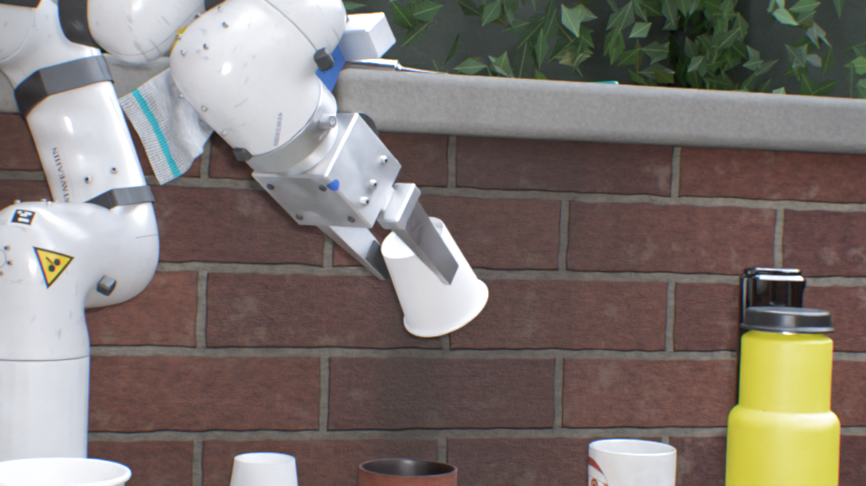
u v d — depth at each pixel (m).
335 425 1.233
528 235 1.274
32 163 1.161
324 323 1.228
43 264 0.934
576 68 1.691
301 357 1.224
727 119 1.293
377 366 1.241
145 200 1.061
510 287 1.271
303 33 0.895
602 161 1.290
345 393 1.235
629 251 1.299
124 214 1.038
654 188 1.304
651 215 1.304
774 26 1.730
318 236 1.224
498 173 1.265
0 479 0.806
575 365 1.289
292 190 0.975
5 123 1.155
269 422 1.218
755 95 1.304
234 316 1.208
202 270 1.200
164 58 1.168
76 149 1.065
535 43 1.656
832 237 1.353
